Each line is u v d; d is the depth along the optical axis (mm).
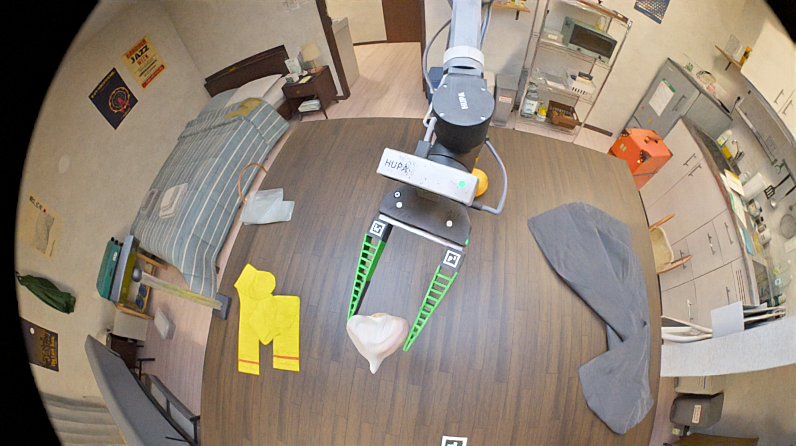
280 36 1298
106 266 657
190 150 1344
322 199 554
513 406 376
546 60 1398
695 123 865
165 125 1236
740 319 233
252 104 1393
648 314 412
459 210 244
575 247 491
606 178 574
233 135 1309
